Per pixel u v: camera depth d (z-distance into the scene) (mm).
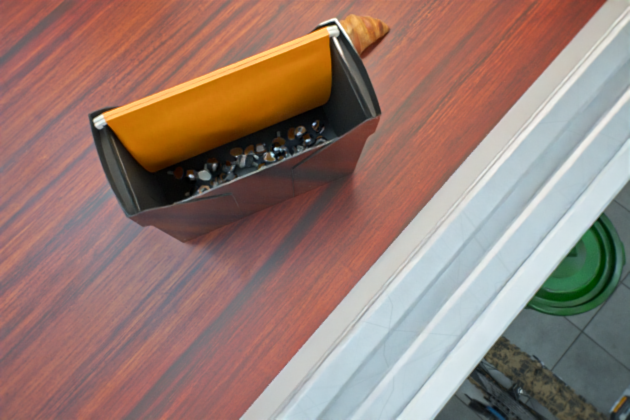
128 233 923
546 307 1266
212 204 762
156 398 868
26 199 936
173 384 873
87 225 926
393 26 1002
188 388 871
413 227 707
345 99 791
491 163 144
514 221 128
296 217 928
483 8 1008
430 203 823
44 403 868
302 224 926
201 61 989
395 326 123
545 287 1277
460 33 998
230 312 895
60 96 975
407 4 1011
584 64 136
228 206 810
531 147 131
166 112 727
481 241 130
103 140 712
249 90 752
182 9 1010
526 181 133
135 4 1012
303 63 750
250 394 869
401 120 964
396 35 998
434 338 121
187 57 990
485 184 129
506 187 129
